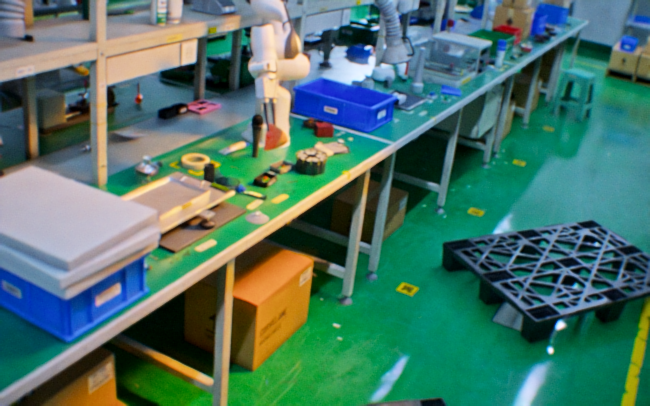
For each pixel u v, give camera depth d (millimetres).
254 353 2828
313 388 2817
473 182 5082
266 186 2585
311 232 3759
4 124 2891
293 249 3510
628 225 4696
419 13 6320
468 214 4556
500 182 5147
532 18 6396
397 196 4134
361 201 3191
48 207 1747
